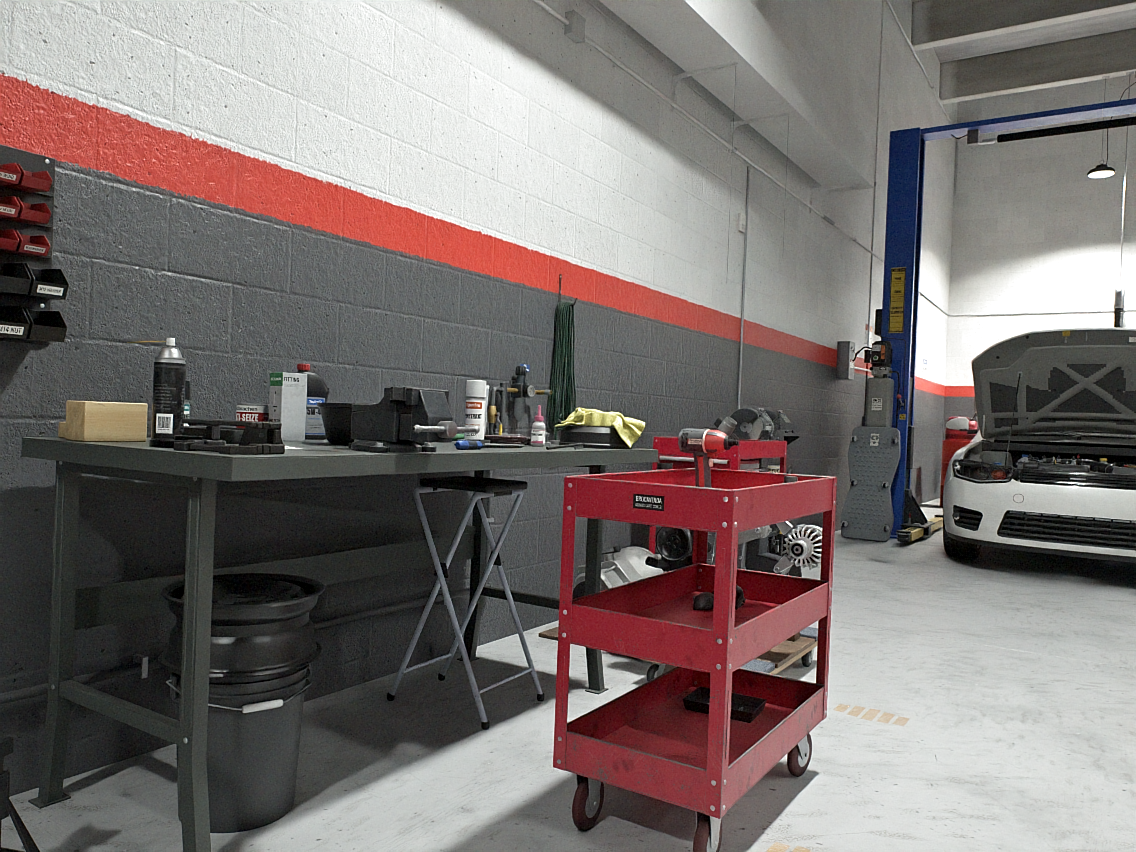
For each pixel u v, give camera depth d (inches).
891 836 78.68
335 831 75.43
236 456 60.64
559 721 76.29
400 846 73.28
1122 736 107.87
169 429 72.99
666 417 192.50
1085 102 464.42
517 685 118.60
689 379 202.04
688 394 201.89
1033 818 83.59
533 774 89.19
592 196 162.11
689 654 69.58
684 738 84.55
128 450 67.50
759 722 89.99
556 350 151.75
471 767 90.33
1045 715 114.85
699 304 205.15
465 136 130.42
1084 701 121.70
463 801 82.30
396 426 76.48
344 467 69.01
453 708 108.26
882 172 353.20
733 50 174.39
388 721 102.80
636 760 72.10
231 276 97.13
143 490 84.54
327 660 111.35
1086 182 463.65
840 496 318.23
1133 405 240.50
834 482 91.87
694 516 69.51
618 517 73.38
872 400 301.06
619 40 168.34
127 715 71.32
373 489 117.08
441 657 116.57
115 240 85.80
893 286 306.55
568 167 154.77
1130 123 272.44
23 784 80.48
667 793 70.48
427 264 124.41
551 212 150.75
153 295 89.39
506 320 140.94
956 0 377.38
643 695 90.75
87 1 82.60
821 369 291.53
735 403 227.00
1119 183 455.39
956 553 256.07
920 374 437.87
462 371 131.99
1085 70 414.50
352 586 114.53
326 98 107.60
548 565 154.35
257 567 96.49
